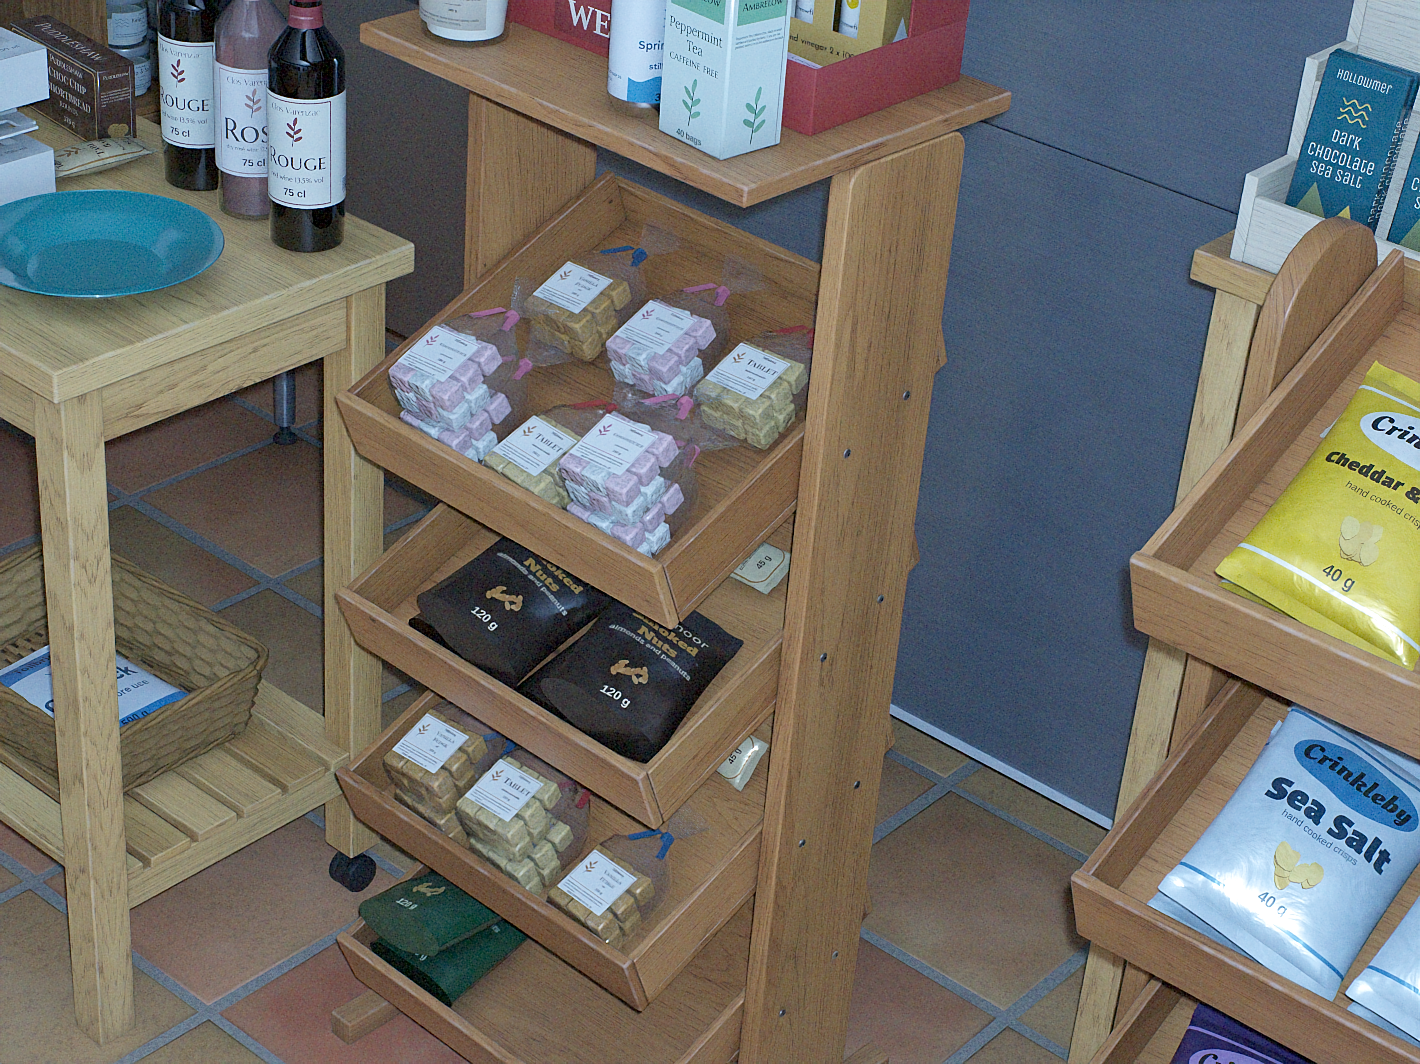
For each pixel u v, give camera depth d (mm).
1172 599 1722
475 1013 2563
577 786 2490
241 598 3400
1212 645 1728
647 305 2281
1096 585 2737
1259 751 1988
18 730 2688
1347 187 2057
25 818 2629
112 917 2571
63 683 2425
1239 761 1984
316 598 3411
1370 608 1652
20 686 2783
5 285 2348
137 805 2661
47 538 2351
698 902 2307
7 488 3597
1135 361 2601
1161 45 2447
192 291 2367
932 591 2899
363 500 2618
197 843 2640
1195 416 2206
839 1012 2556
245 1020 2691
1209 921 1797
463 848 2380
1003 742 2908
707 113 1933
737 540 2119
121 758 2641
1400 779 1848
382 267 2474
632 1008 2532
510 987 2576
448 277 3325
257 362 2433
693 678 2241
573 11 2120
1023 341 2688
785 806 2310
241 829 2685
